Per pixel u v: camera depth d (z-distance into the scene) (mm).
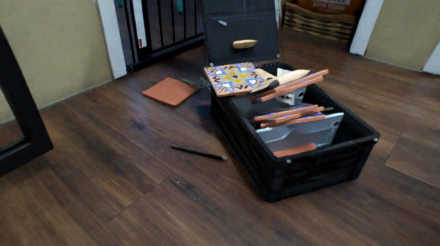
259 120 711
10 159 620
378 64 1272
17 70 564
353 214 637
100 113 929
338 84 1118
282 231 599
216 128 877
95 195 663
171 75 1155
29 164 739
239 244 573
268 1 916
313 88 822
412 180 723
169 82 1085
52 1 840
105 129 862
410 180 723
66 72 959
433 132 883
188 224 606
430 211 650
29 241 571
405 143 838
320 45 1442
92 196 661
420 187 705
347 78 1160
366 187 701
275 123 685
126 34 1517
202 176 716
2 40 527
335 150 610
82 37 951
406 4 1150
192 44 1358
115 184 691
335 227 610
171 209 636
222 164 751
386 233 602
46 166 735
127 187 684
